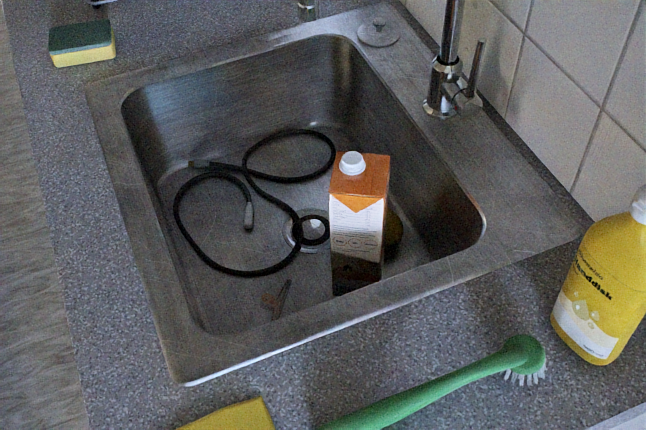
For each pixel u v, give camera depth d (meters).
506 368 0.672
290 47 1.076
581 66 0.754
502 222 0.827
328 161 1.134
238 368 0.723
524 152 0.903
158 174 1.129
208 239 1.051
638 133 0.704
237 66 1.062
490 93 0.955
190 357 0.731
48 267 1.959
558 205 0.838
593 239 0.614
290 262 1.017
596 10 0.703
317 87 1.149
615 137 0.739
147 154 1.089
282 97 1.136
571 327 0.697
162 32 1.106
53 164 0.927
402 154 1.010
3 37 2.675
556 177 0.869
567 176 0.846
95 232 0.848
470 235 0.881
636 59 0.673
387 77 1.007
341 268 0.918
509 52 0.877
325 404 0.693
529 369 0.672
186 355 0.732
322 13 1.120
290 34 1.084
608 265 0.606
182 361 0.728
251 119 1.142
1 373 1.752
